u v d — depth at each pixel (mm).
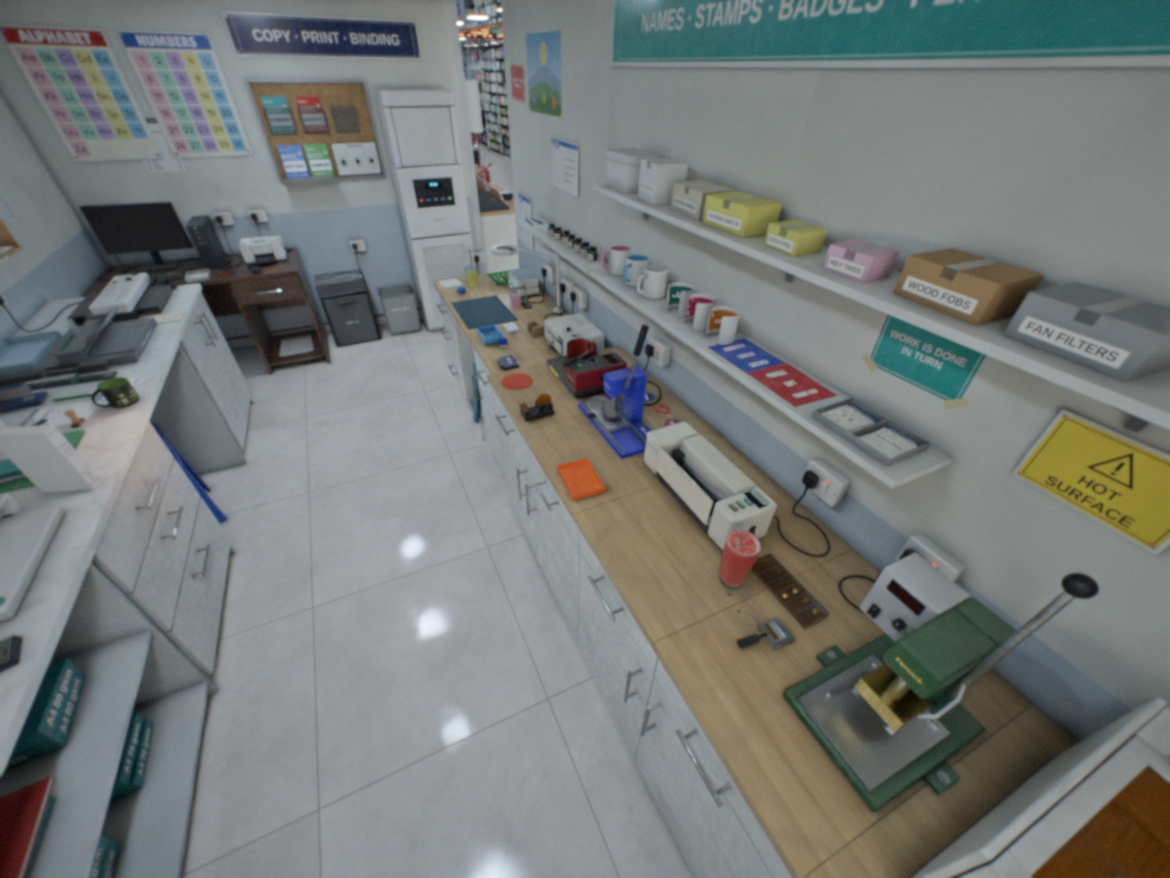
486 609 2104
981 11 787
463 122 3772
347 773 1618
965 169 864
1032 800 657
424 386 3563
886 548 1214
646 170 1468
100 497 1452
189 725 1644
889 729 877
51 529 1324
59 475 1434
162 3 2822
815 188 1136
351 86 3363
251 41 3046
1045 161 768
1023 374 864
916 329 1008
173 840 1405
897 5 889
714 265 1516
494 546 2379
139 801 1478
